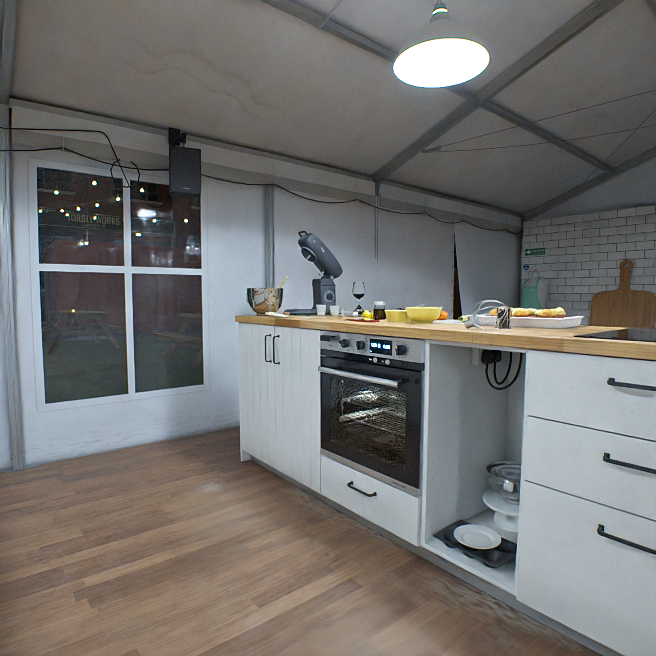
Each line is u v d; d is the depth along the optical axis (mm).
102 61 2371
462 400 1747
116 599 1452
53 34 2143
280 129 3298
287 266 3674
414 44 1648
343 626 1345
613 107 3864
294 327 2237
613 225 5138
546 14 2681
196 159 2820
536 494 1280
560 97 3585
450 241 5063
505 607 1418
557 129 4087
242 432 2721
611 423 1114
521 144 4242
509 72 3135
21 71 2306
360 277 4199
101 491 2295
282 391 2340
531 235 5942
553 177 5137
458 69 1915
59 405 2723
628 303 4966
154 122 2942
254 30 2403
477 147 4133
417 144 3833
